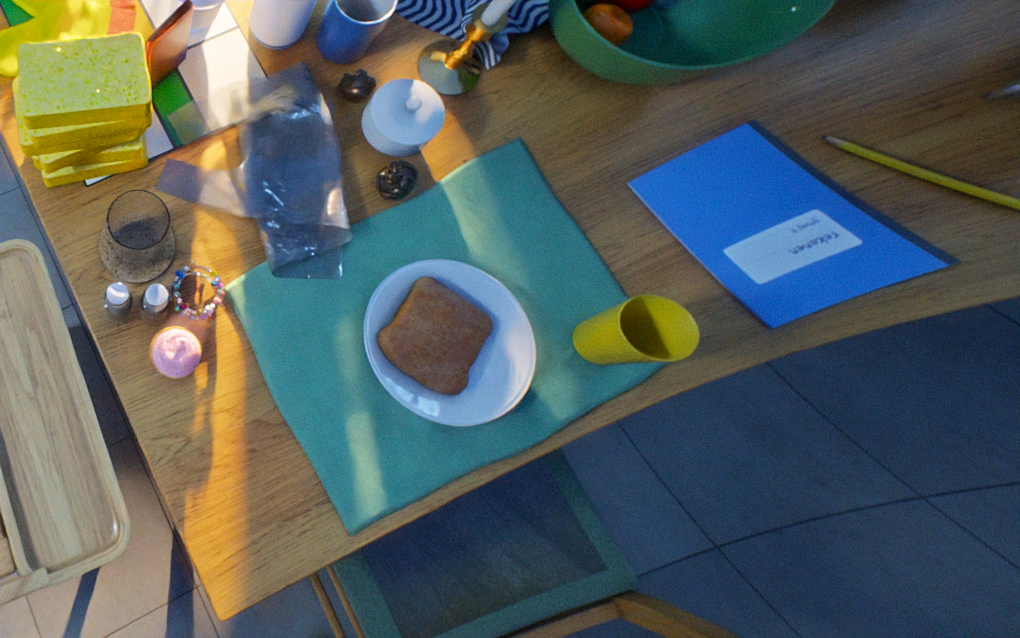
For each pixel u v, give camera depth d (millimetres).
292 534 801
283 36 948
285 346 859
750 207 917
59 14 962
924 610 1515
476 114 955
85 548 799
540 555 1059
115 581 1473
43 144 787
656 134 949
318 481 818
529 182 925
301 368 852
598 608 1079
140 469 1534
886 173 933
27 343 863
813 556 1527
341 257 889
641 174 933
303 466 822
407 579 1046
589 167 935
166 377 848
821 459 1577
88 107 742
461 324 843
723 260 897
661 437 1577
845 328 881
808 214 915
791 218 913
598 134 948
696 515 1536
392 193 894
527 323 852
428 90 894
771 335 877
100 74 753
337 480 815
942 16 987
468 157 937
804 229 909
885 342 1647
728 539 1527
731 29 945
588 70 927
